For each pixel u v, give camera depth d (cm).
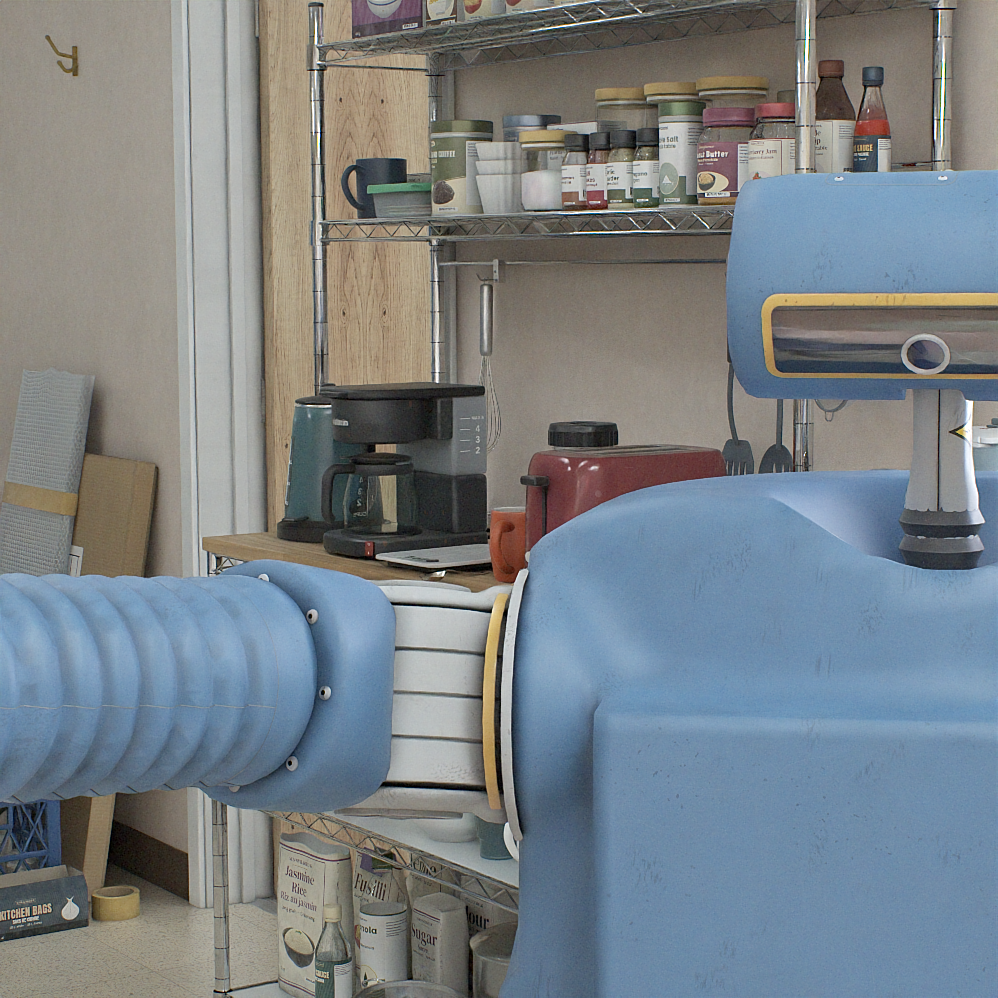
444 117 388.9
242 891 487.7
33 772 101.1
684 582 121.5
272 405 479.5
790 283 114.8
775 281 115.1
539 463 299.3
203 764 110.5
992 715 114.2
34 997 426.3
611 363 356.9
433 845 326.1
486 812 124.0
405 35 357.9
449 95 387.8
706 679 120.2
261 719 111.7
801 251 114.8
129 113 491.9
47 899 466.2
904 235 113.7
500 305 381.0
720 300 334.4
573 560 124.2
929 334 113.3
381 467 340.8
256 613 112.8
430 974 365.8
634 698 119.2
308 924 368.6
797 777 113.8
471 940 352.1
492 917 369.2
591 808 121.6
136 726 105.3
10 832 471.8
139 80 487.0
